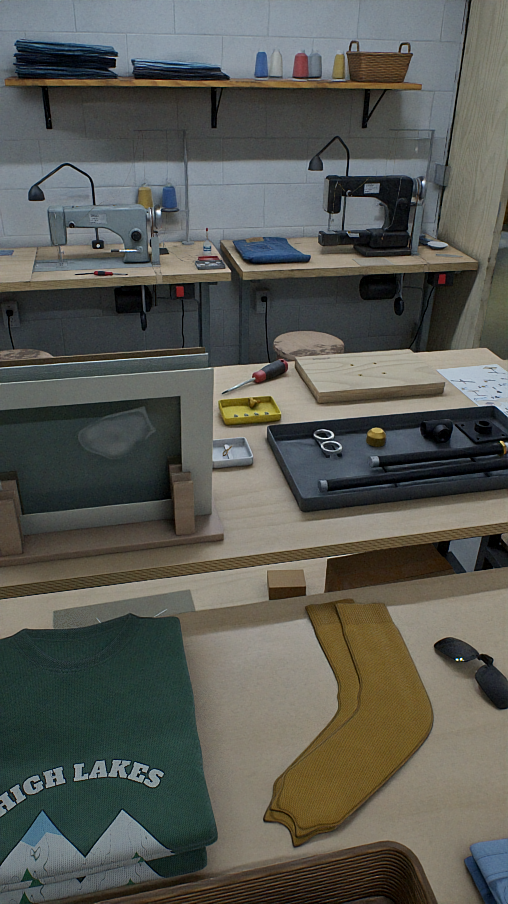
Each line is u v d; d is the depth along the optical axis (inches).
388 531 43.91
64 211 109.65
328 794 31.27
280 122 123.49
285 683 37.17
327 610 41.80
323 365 63.90
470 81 119.75
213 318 139.40
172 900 24.26
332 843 29.66
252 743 33.91
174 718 32.18
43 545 41.12
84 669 34.74
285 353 110.37
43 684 33.91
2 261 116.14
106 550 41.22
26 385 35.54
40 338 133.63
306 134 125.50
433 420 54.24
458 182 127.14
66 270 112.17
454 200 129.21
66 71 103.45
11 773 29.70
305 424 54.01
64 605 70.90
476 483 47.50
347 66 121.23
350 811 30.60
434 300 140.98
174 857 28.19
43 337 133.66
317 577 75.46
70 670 34.69
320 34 117.73
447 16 120.63
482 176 119.10
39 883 26.65
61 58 103.30
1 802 28.57
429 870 28.73
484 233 120.29
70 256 119.57
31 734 31.45
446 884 28.25
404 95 125.80
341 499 45.56
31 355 107.35
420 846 29.61
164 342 139.67
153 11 110.72
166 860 28.08
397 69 114.41
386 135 128.71
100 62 104.91
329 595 43.24
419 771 32.74
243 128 122.64
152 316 136.38
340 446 51.89
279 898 25.85
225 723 34.89
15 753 30.55
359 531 43.85
